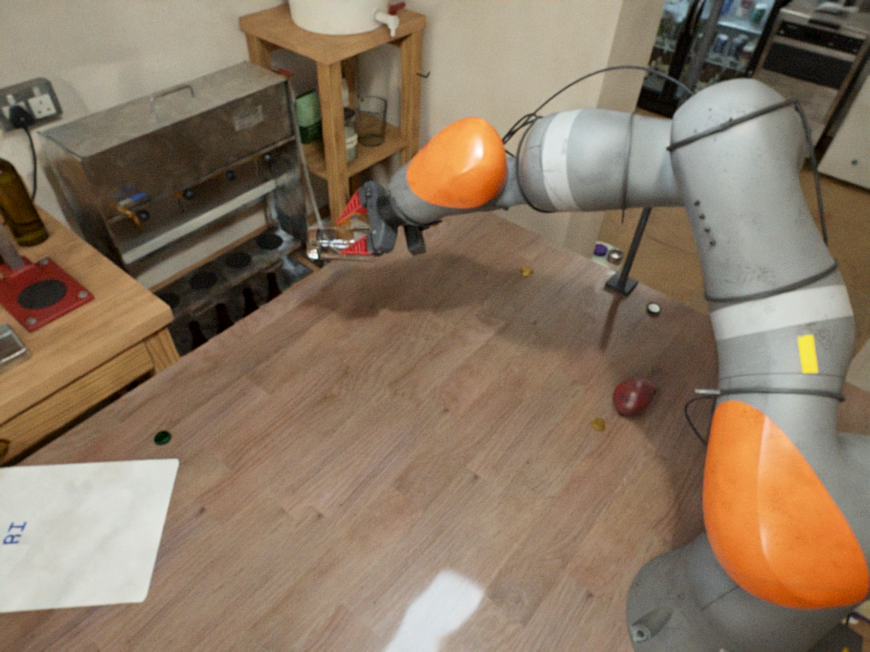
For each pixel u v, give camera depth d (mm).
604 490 1064
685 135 638
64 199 1720
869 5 3337
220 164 1697
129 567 934
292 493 1035
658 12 1850
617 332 1347
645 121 767
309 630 881
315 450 1098
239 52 1932
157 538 968
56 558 939
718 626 743
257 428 1127
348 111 2000
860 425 1189
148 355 1410
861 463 594
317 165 2057
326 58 1699
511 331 1336
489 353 1286
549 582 945
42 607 887
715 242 645
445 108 2200
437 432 1137
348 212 1093
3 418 1176
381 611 904
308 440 1113
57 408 1283
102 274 1437
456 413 1170
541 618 906
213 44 1848
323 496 1034
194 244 2159
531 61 1879
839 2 3487
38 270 1391
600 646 881
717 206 627
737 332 650
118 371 1364
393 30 1770
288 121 1816
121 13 1603
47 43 1503
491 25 1901
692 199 648
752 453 605
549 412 1181
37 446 2041
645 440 1143
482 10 1893
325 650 863
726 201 620
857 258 3110
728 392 653
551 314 1380
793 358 608
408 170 947
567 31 1754
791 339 612
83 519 986
